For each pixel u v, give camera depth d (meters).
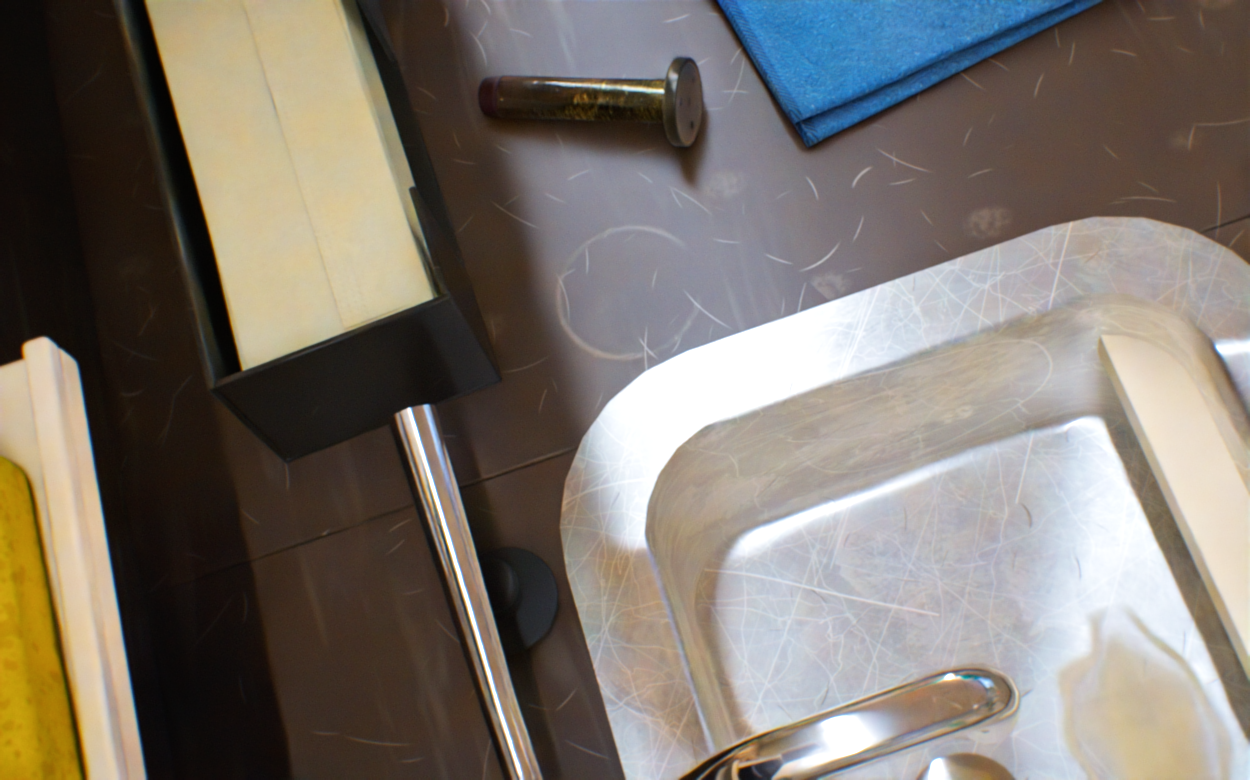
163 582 0.710
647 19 0.791
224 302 0.712
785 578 0.814
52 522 0.459
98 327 0.765
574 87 0.753
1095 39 0.753
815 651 0.798
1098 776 0.758
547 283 0.742
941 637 0.793
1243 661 0.688
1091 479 0.813
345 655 0.687
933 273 0.717
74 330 0.734
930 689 0.521
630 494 0.696
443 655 0.681
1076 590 0.793
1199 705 0.764
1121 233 0.712
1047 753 0.765
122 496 0.723
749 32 0.761
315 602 0.697
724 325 0.722
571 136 0.771
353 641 0.688
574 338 0.730
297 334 0.671
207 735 0.681
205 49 0.734
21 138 0.750
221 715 0.684
